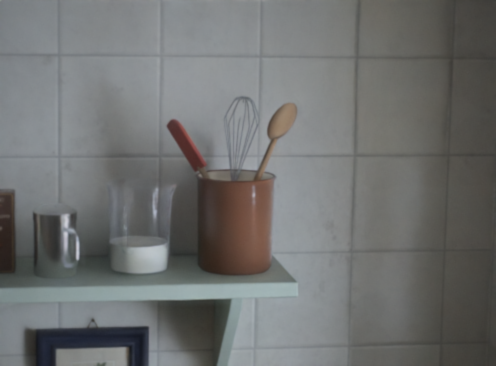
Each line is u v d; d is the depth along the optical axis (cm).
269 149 197.3
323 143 215.8
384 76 215.8
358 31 214.0
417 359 224.0
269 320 218.8
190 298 195.5
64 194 210.4
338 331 221.0
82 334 212.5
